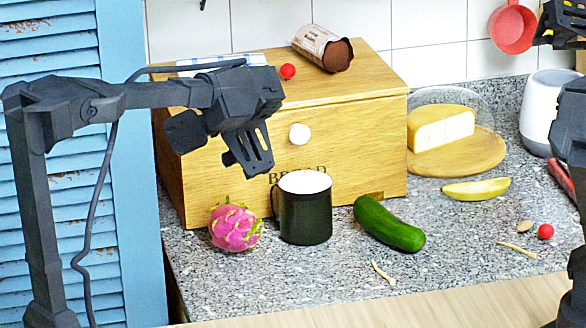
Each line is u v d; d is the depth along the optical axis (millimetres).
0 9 1799
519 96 2571
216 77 1599
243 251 2115
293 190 2083
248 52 2349
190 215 2165
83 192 1937
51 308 1512
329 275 2036
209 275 2049
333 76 2231
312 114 2150
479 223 2169
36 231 1474
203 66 1605
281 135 2150
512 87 2559
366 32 2454
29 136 1416
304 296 1983
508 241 2110
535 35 1819
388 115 2187
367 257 2082
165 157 2283
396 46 2480
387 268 2049
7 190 1902
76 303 2008
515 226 2155
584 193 1469
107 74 1865
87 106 1430
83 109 1428
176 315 2142
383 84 2191
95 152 1922
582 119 1429
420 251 2093
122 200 1949
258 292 1998
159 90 1531
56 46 1833
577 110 1436
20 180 1462
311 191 2078
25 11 1804
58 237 1951
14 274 1957
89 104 1431
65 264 1971
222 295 1993
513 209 2209
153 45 2363
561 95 1460
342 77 2225
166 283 2220
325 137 2173
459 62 2526
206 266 2075
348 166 2205
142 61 1871
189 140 1695
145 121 1908
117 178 1933
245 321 1851
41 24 1820
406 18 2462
